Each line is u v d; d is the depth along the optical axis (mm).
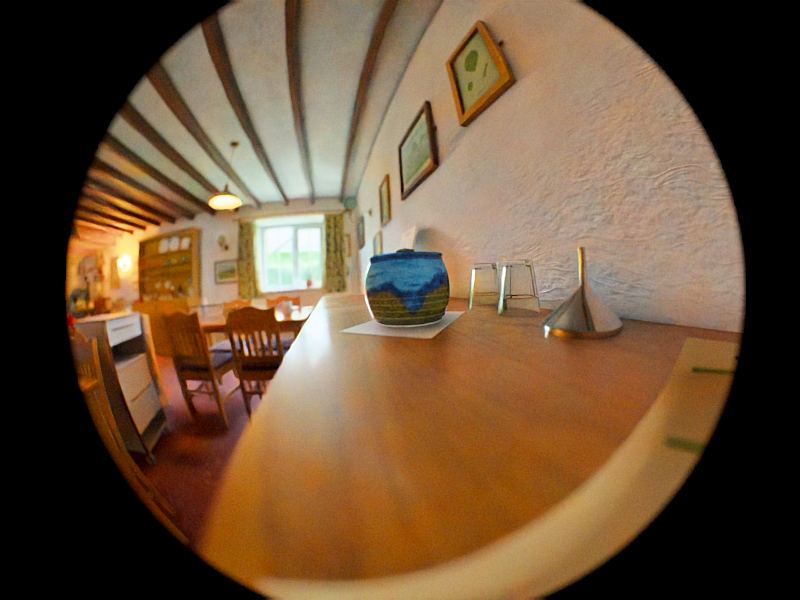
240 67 689
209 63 516
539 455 73
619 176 238
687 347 103
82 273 1398
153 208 1942
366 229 2672
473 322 372
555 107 312
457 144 696
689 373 71
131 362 632
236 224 3054
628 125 183
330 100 1305
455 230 790
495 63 385
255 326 1346
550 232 412
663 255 189
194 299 2668
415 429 109
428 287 350
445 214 844
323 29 619
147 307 2175
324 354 245
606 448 60
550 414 102
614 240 275
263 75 848
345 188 3200
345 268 3516
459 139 678
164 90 429
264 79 888
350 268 3637
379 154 1837
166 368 1885
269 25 460
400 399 144
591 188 299
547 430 89
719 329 89
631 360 131
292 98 1083
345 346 276
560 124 318
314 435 102
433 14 578
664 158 145
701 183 93
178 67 377
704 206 100
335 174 2679
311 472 74
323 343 291
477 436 97
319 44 732
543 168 394
